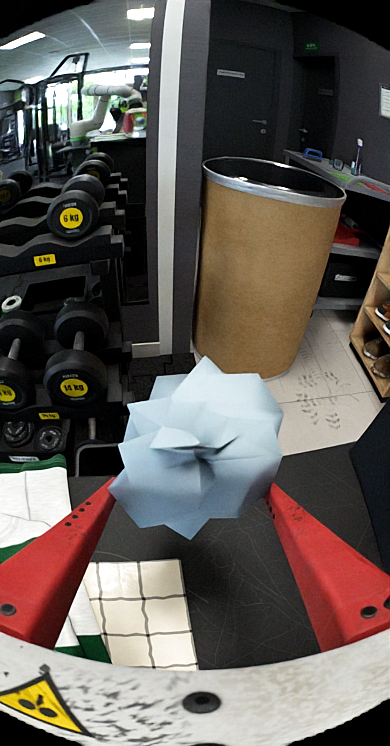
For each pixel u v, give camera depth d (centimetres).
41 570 6.9
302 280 114.0
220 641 17.0
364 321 161.1
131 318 144.8
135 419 13.6
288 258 105.6
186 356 164.1
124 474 12.7
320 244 104.0
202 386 13.7
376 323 143.9
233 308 127.8
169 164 95.1
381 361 145.0
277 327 129.8
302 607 18.6
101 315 95.8
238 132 241.6
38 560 7.4
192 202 107.7
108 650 15.9
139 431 13.6
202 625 18.0
